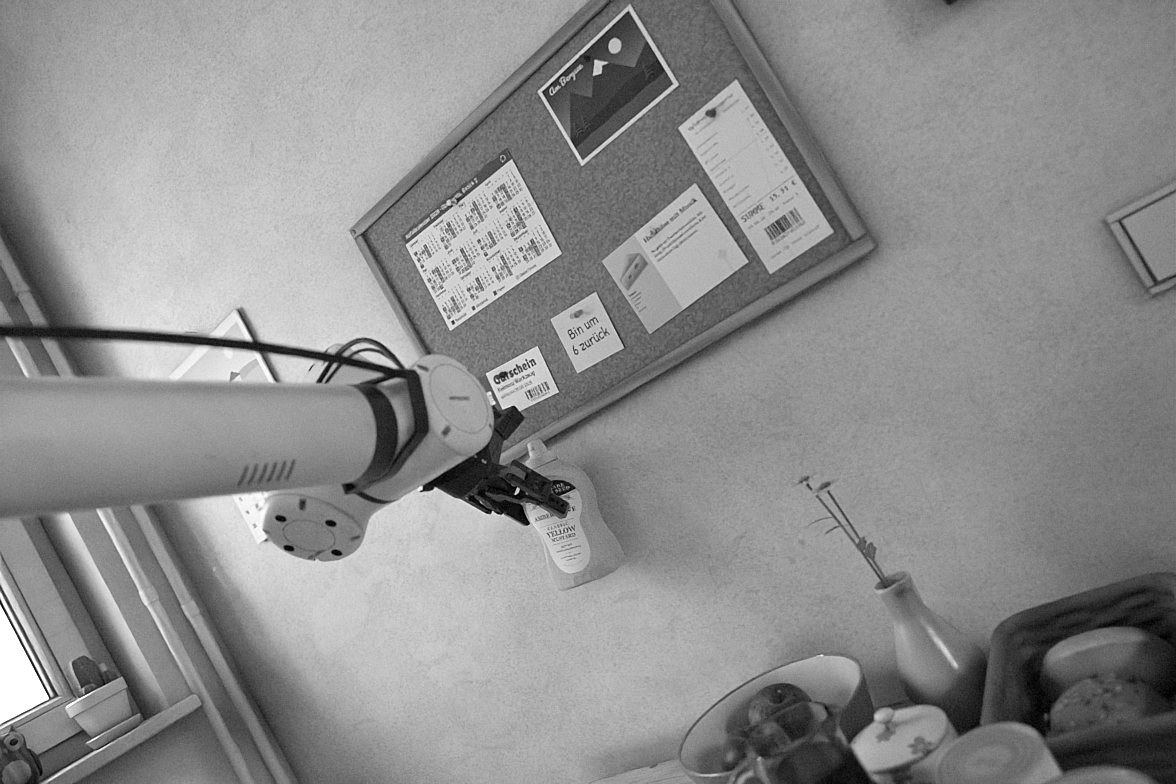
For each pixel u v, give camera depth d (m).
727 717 0.946
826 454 0.915
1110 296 0.750
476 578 1.217
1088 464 0.790
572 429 1.073
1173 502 0.763
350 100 1.128
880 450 0.885
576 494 1.026
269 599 1.479
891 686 0.940
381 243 1.145
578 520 1.024
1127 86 0.709
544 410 1.075
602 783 1.137
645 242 0.950
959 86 0.770
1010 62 0.746
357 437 0.668
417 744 1.371
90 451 0.490
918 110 0.791
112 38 1.339
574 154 0.969
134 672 1.497
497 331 1.082
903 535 0.893
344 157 1.156
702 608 1.039
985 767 0.550
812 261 0.863
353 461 0.671
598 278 0.992
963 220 0.794
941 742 0.668
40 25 1.421
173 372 1.451
